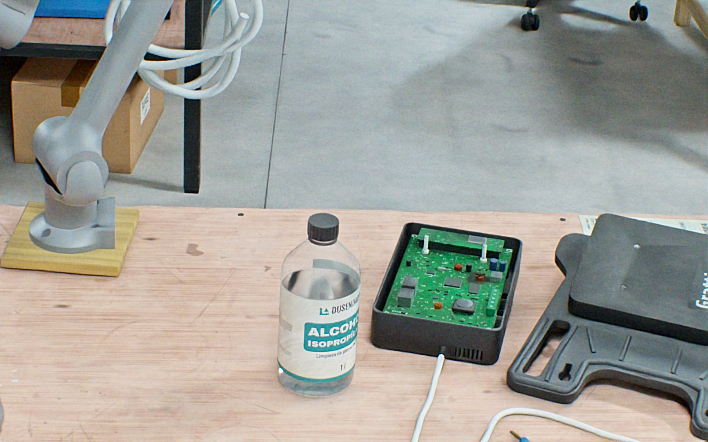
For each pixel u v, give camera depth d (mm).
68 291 1913
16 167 3952
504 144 4220
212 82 4459
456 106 4411
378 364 1816
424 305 1856
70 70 3941
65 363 1780
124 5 3551
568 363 1791
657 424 1742
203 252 2012
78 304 1889
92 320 1861
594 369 1781
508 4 5118
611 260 1872
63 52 3711
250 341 1842
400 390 1773
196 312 1889
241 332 1857
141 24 1893
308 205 3865
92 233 1962
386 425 1715
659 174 4120
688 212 3946
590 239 1900
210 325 1866
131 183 3912
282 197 3893
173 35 3807
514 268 1922
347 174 4018
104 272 1942
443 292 1884
